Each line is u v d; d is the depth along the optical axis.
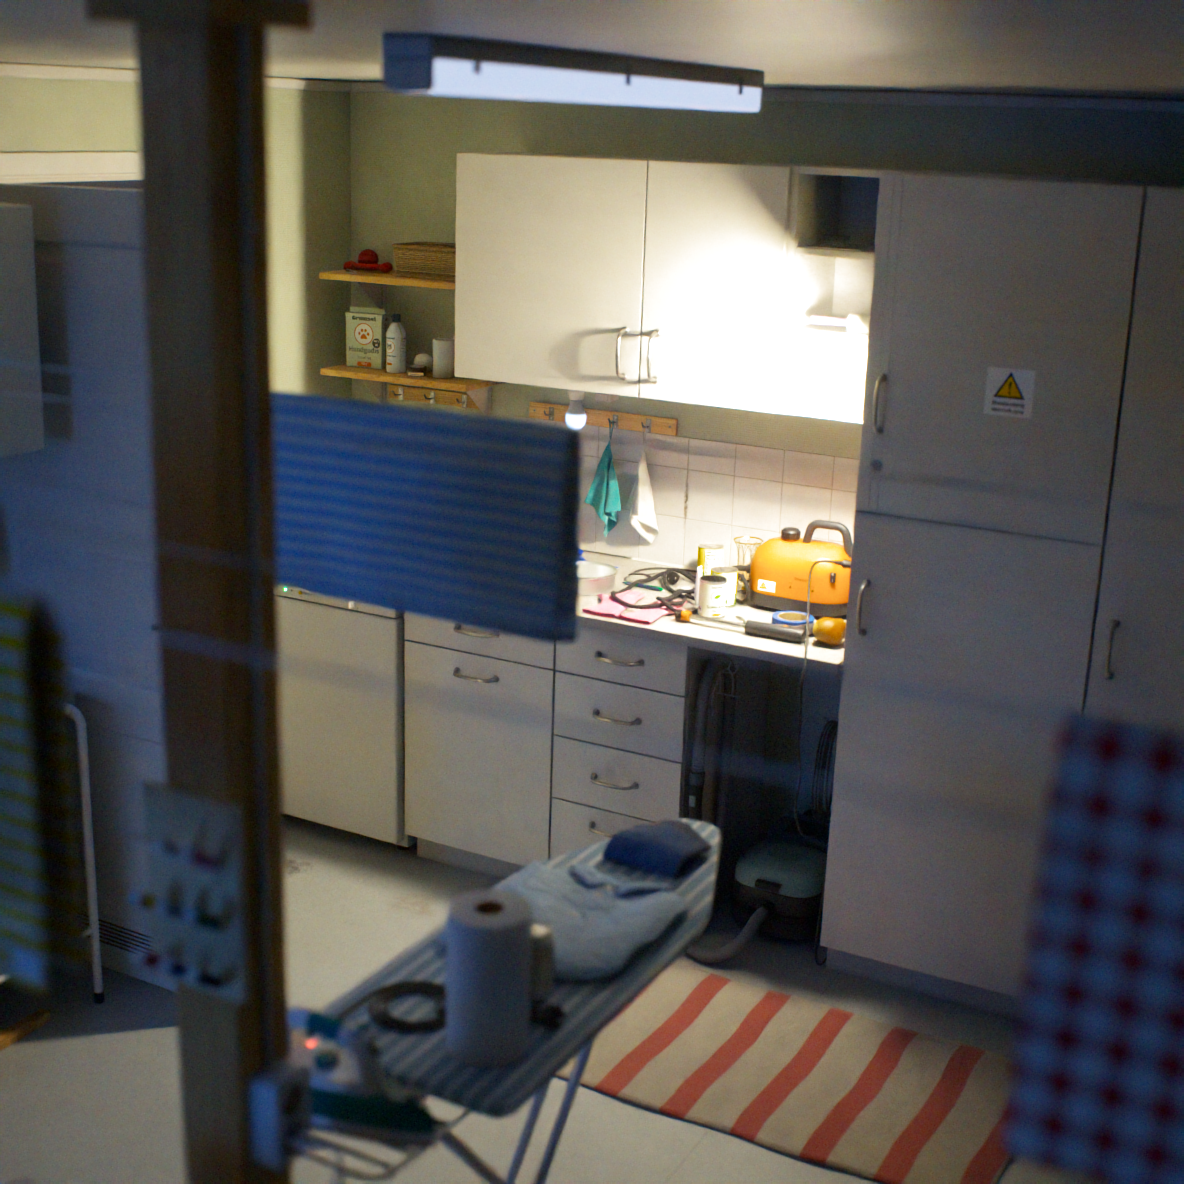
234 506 1.739
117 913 4.194
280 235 4.928
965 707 3.964
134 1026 4.015
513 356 4.637
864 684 4.079
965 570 3.884
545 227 4.492
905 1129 3.683
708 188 4.237
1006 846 3.996
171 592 1.779
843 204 4.413
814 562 4.256
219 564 1.736
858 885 4.218
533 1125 2.789
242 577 1.769
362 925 4.563
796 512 4.702
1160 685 3.722
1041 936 1.135
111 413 3.802
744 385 4.318
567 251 4.477
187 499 1.736
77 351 3.809
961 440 3.815
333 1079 2.186
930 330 3.789
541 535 2.093
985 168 4.227
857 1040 4.040
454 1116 3.694
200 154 1.621
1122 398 3.636
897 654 4.017
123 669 3.983
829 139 4.409
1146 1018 1.114
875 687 4.066
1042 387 3.695
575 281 4.487
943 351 3.786
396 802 4.895
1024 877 3.991
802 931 4.453
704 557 4.756
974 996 4.208
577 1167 3.525
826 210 4.340
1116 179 4.026
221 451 1.706
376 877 4.856
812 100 4.393
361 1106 2.213
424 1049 2.366
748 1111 3.732
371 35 2.341
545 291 4.539
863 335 4.162
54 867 1.378
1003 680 3.901
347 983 4.253
